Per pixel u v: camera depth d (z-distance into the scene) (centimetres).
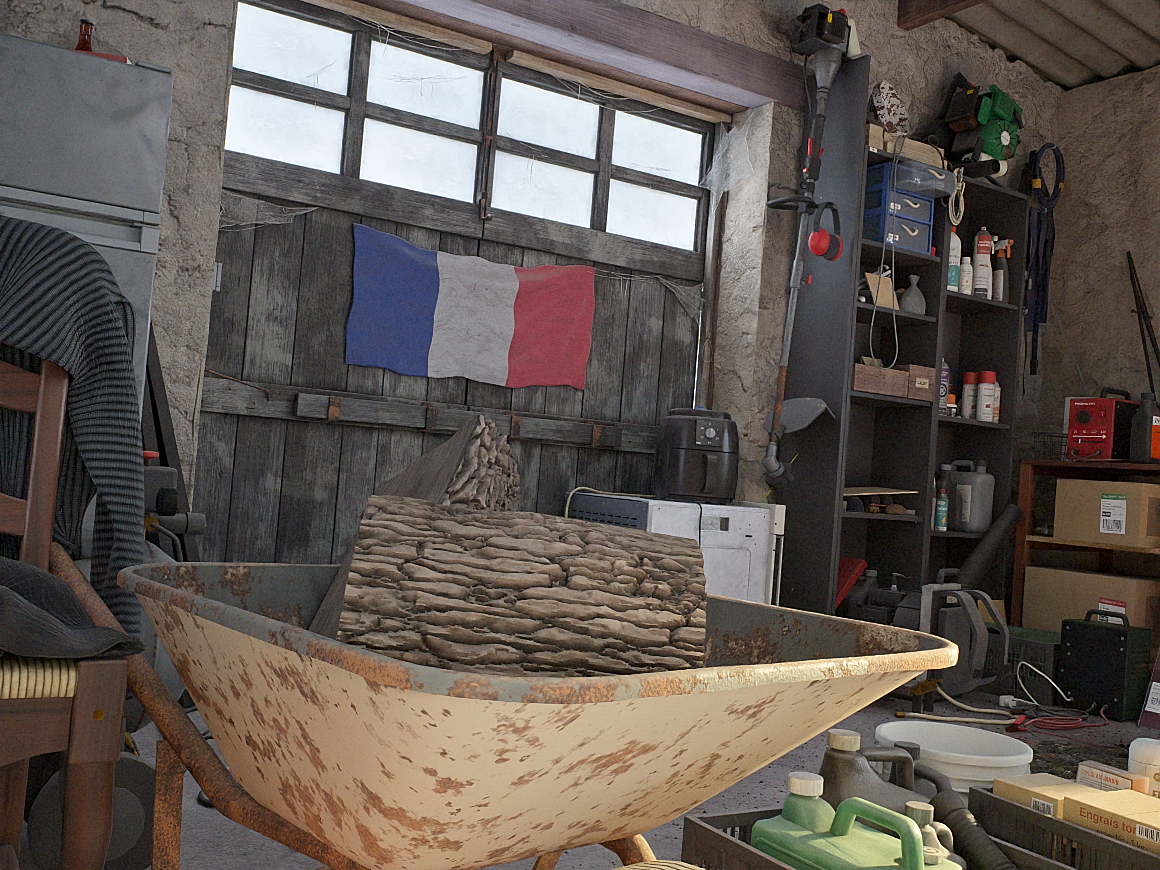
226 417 353.1
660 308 441.8
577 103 412.9
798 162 435.0
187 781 221.9
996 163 431.4
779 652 122.8
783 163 430.8
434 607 87.9
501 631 88.1
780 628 124.6
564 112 418.6
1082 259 502.9
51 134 226.0
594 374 425.9
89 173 229.9
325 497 370.6
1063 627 382.0
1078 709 376.0
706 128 450.0
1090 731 346.1
